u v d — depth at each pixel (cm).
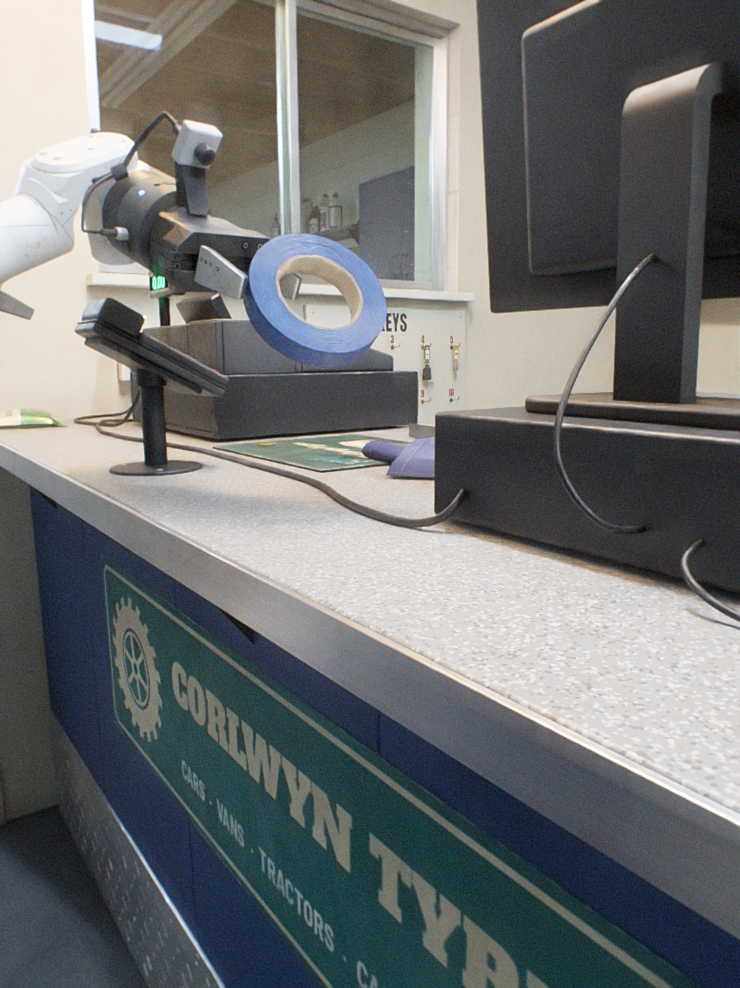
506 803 48.0
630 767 25.2
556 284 67.6
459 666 33.0
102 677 130.5
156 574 99.9
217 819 91.5
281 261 65.9
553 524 51.4
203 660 89.0
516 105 67.4
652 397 51.9
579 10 57.6
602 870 42.0
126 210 70.6
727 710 28.7
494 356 246.0
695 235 48.5
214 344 118.3
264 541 55.4
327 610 41.0
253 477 84.3
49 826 174.0
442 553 51.7
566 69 59.6
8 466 116.4
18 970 132.5
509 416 55.5
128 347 82.9
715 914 23.0
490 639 36.1
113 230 70.1
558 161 62.1
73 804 164.3
